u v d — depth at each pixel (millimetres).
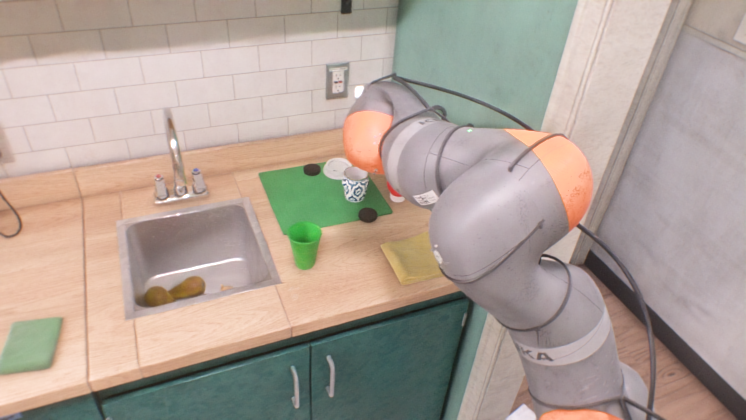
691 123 2126
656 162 2310
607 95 1014
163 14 1375
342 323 1374
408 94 932
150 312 1256
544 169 642
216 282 1614
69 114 1432
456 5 1321
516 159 651
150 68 1441
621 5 898
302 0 1487
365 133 959
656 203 2350
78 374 1123
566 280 717
